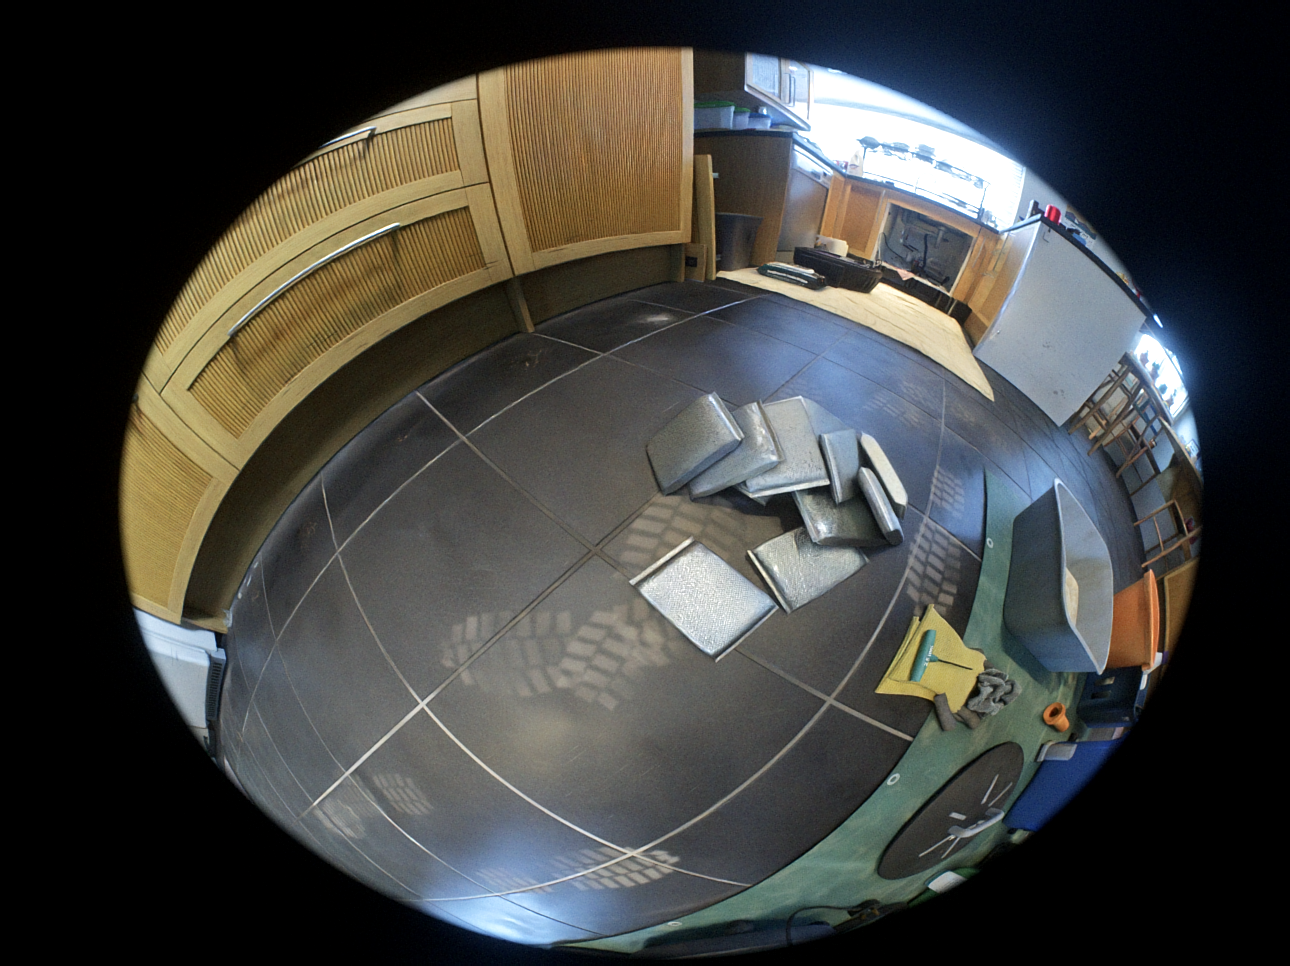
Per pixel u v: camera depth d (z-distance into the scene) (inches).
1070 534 8.53
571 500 13.45
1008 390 23.24
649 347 20.46
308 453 13.66
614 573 11.67
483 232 11.36
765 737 7.95
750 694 9.01
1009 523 12.14
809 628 10.28
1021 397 23.06
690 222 21.90
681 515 13.01
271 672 5.97
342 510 13.27
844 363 20.25
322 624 9.19
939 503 13.14
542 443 15.34
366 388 15.56
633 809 6.13
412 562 11.68
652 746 7.94
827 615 10.50
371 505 13.44
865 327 25.86
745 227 27.64
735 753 7.64
